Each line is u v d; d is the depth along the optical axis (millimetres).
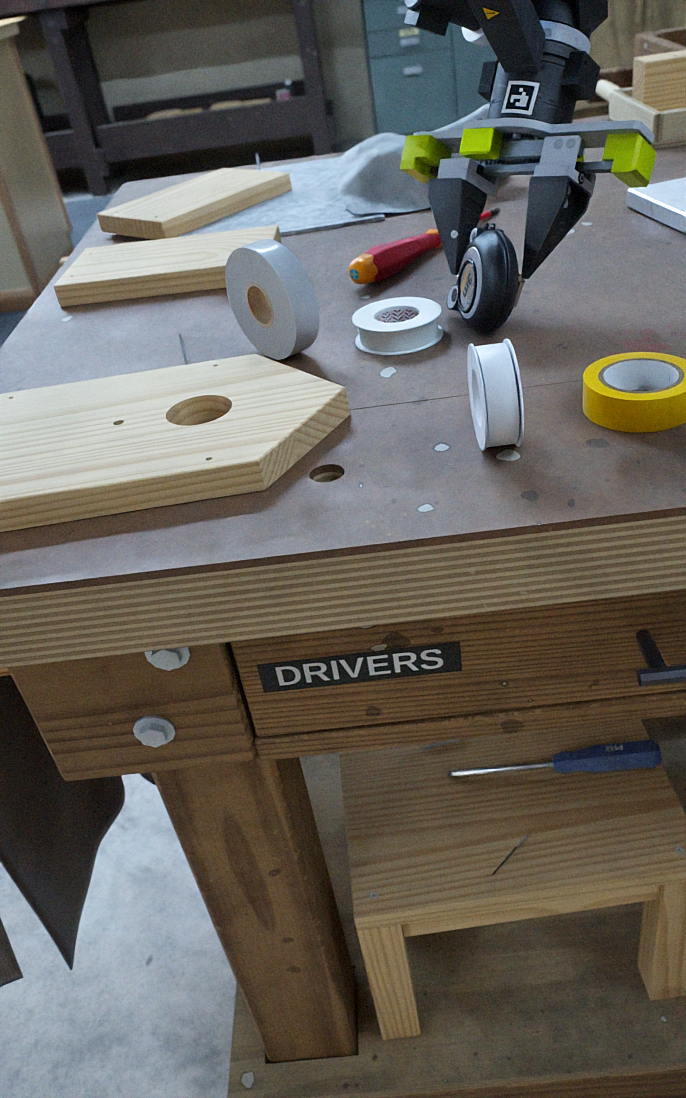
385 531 419
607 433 467
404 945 795
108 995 1142
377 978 822
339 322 642
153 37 4975
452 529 413
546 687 540
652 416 457
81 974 1170
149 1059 1070
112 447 483
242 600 428
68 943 869
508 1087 855
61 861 884
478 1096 864
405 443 485
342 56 5059
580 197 566
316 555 414
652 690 544
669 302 597
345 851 1076
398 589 427
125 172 5355
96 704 536
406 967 815
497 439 447
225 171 992
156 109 5075
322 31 4984
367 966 809
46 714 539
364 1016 912
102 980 1160
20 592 421
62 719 542
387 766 894
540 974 925
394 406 523
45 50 4996
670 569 426
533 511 417
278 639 510
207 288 737
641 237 710
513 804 838
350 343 608
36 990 1160
